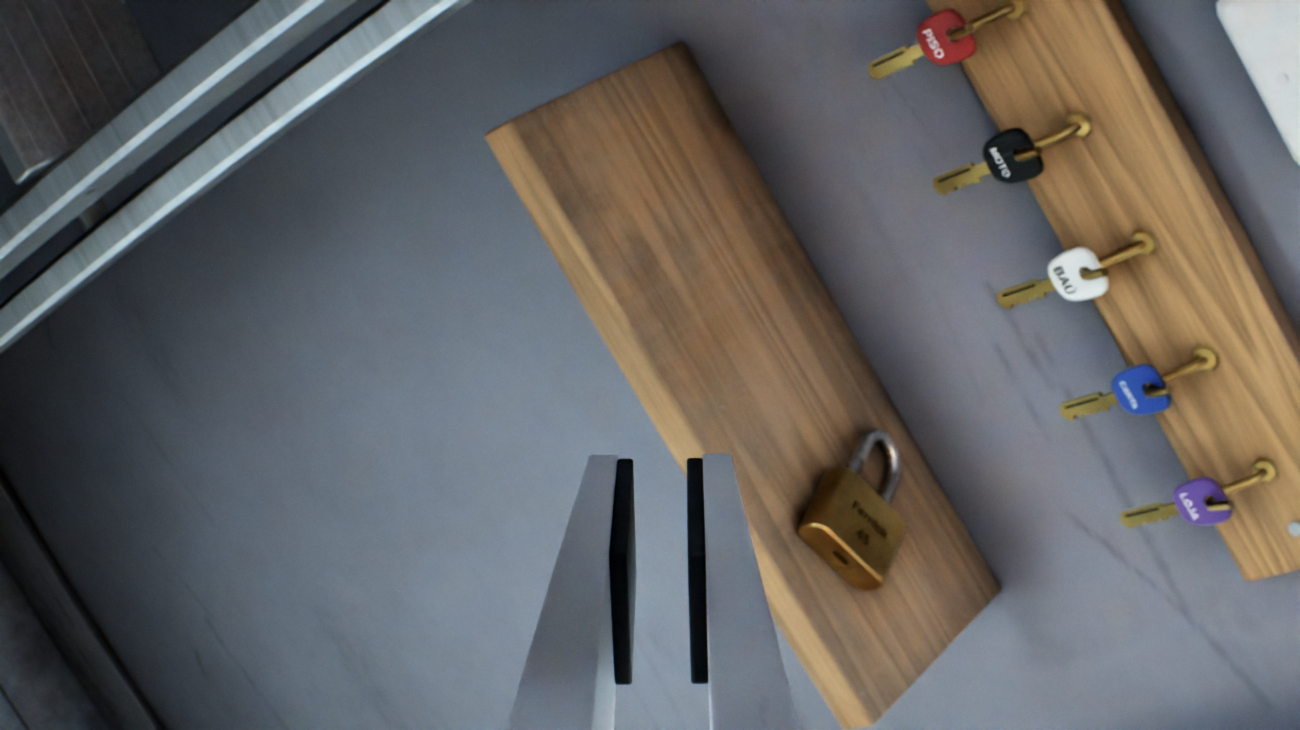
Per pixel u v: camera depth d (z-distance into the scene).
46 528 1.284
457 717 1.136
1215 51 0.717
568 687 0.178
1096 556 0.854
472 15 0.874
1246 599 0.828
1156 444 0.812
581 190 0.751
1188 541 0.828
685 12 0.819
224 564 1.184
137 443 1.171
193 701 1.288
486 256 0.941
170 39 0.982
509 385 0.976
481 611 1.074
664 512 0.966
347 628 1.148
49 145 0.722
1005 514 0.866
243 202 1.012
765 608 0.198
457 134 0.913
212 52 0.671
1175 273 0.754
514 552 1.036
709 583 0.204
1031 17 0.730
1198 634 0.848
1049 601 0.878
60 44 0.731
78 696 1.349
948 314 0.830
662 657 1.019
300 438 1.082
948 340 0.836
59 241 1.116
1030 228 0.791
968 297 0.821
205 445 1.133
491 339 0.967
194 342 1.091
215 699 1.271
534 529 1.019
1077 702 0.899
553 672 0.181
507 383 0.976
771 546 0.778
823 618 0.789
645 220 0.775
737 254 0.812
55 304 0.858
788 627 0.789
